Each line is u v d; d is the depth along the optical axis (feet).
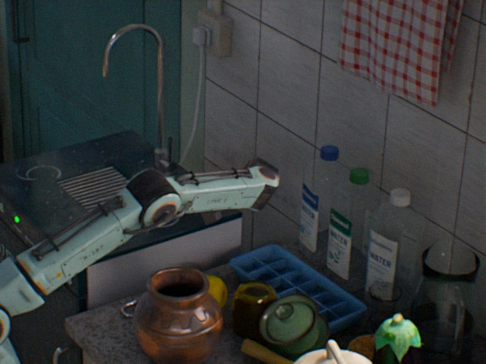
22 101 12.164
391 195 7.042
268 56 8.246
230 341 6.992
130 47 9.980
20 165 8.266
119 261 7.366
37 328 8.012
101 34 10.367
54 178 8.114
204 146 9.254
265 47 8.251
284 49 8.068
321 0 7.607
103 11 10.237
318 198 7.520
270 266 7.566
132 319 7.164
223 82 8.811
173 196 5.643
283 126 8.299
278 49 8.127
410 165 7.252
